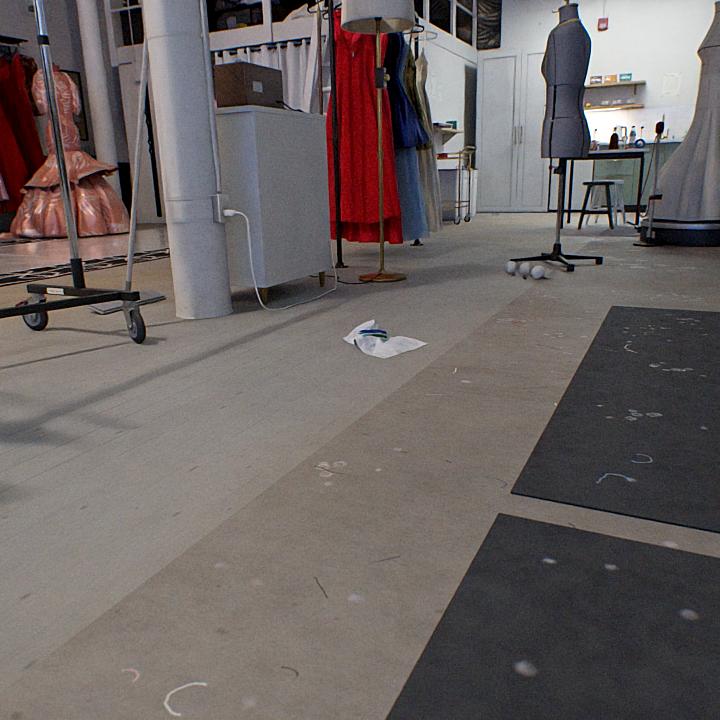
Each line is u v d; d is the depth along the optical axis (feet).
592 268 12.297
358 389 5.691
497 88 28.722
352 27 11.019
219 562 3.171
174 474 4.139
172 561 3.191
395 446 4.472
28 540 3.414
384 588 2.936
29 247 19.676
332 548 3.264
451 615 2.718
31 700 2.349
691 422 4.700
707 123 15.075
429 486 3.885
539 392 5.481
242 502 3.756
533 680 2.357
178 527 3.503
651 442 4.377
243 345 7.314
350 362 6.525
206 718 2.251
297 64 24.458
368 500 3.738
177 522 3.555
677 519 3.409
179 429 4.889
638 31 27.436
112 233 24.320
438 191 16.245
